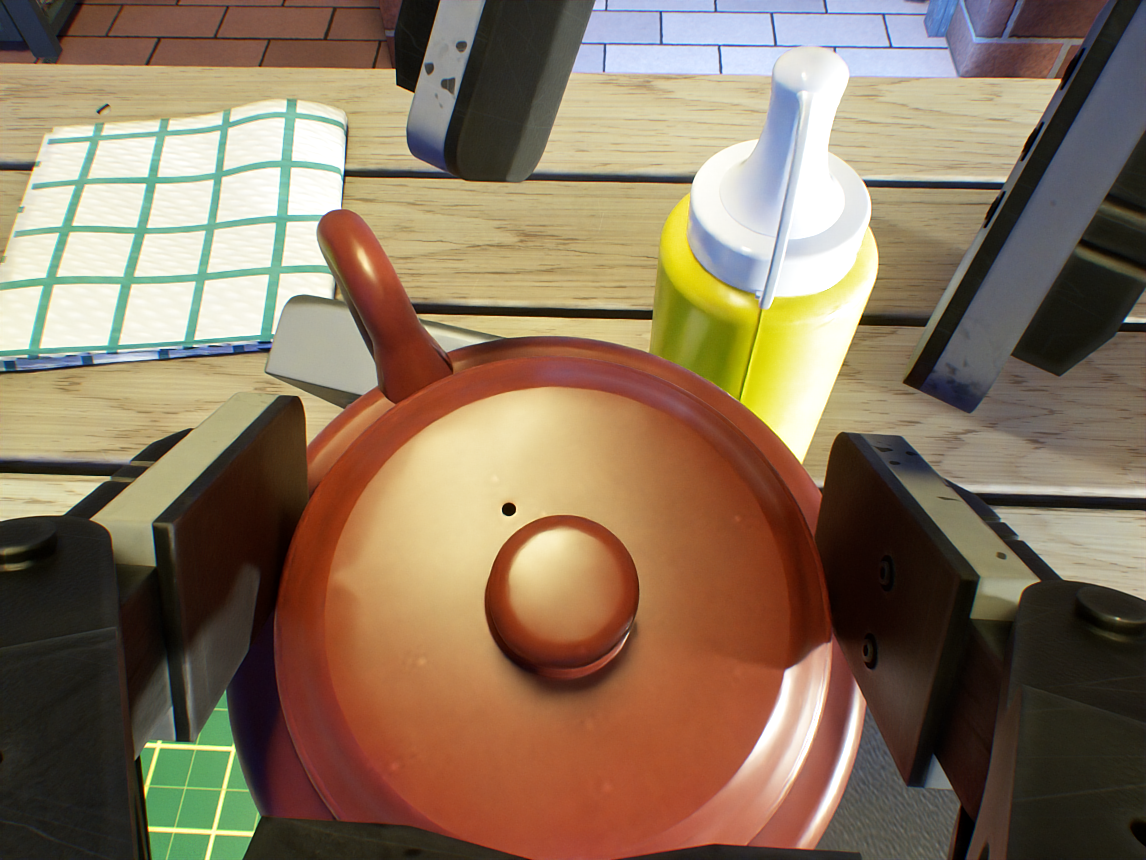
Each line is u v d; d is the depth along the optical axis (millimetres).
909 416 363
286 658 97
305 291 392
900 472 93
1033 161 73
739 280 230
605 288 404
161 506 75
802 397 262
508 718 90
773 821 107
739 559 97
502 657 92
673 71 1680
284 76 492
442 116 93
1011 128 459
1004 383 371
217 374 381
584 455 100
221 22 1790
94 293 389
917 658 80
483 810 88
